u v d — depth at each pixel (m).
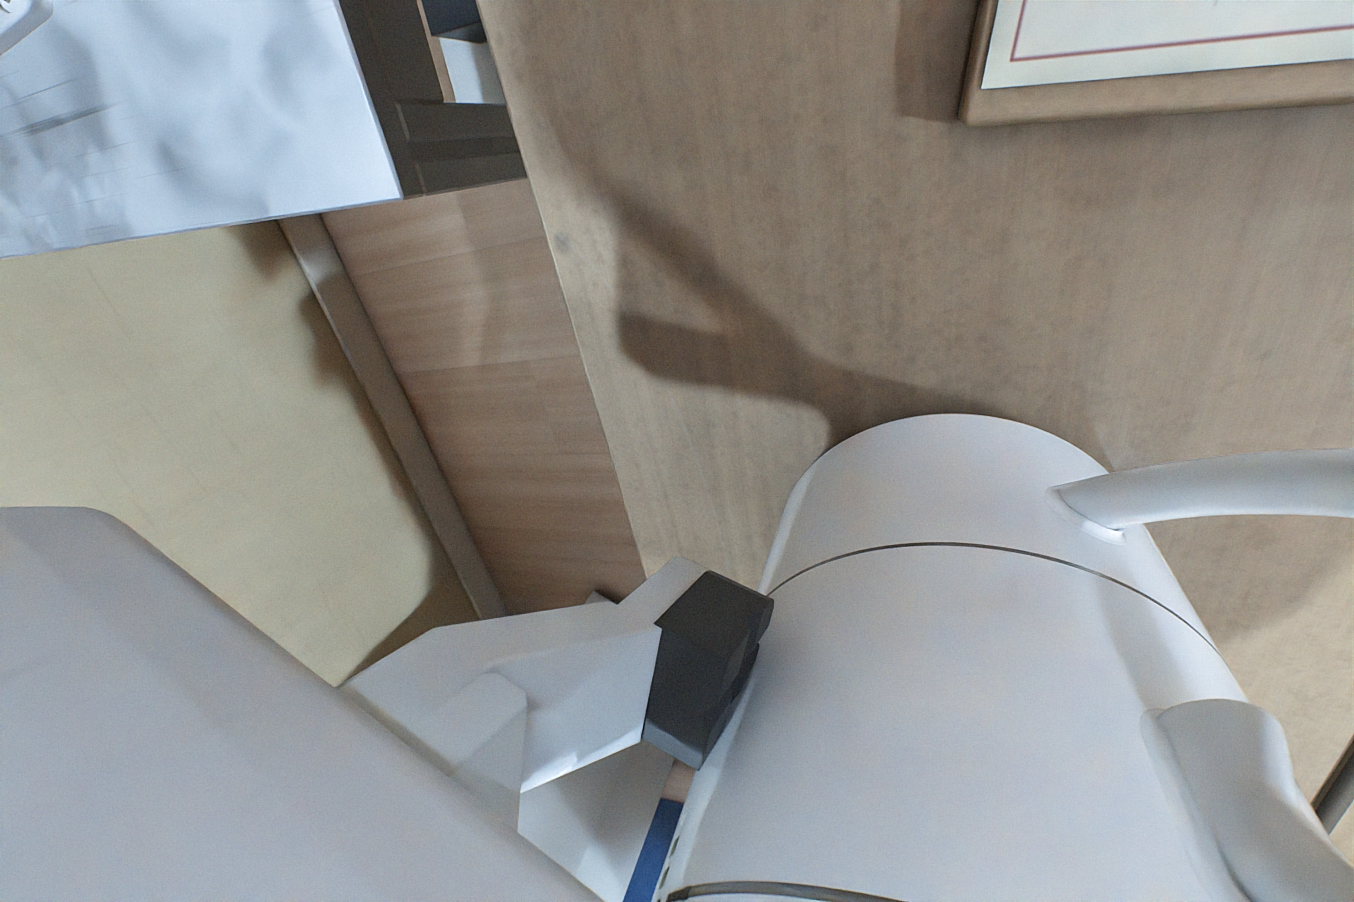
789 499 0.120
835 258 0.100
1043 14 0.070
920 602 0.065
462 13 0.659
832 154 0.092
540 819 1.071
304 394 1.191
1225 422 0.092
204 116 0.275
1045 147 0.082
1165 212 0.081
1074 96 0.074
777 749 0.058
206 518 1.025
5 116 0.327
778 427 0.122
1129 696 0.052
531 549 1.563
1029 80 0.074
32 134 0.327
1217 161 0.076
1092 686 0.053
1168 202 0.080
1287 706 0.114
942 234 0.092
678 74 0.094
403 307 1.262
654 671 0.064
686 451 0.135
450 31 0.677
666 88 0.096
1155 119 0.076
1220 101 0.069
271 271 1.128
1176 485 0.060
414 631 1.459
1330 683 0.109
